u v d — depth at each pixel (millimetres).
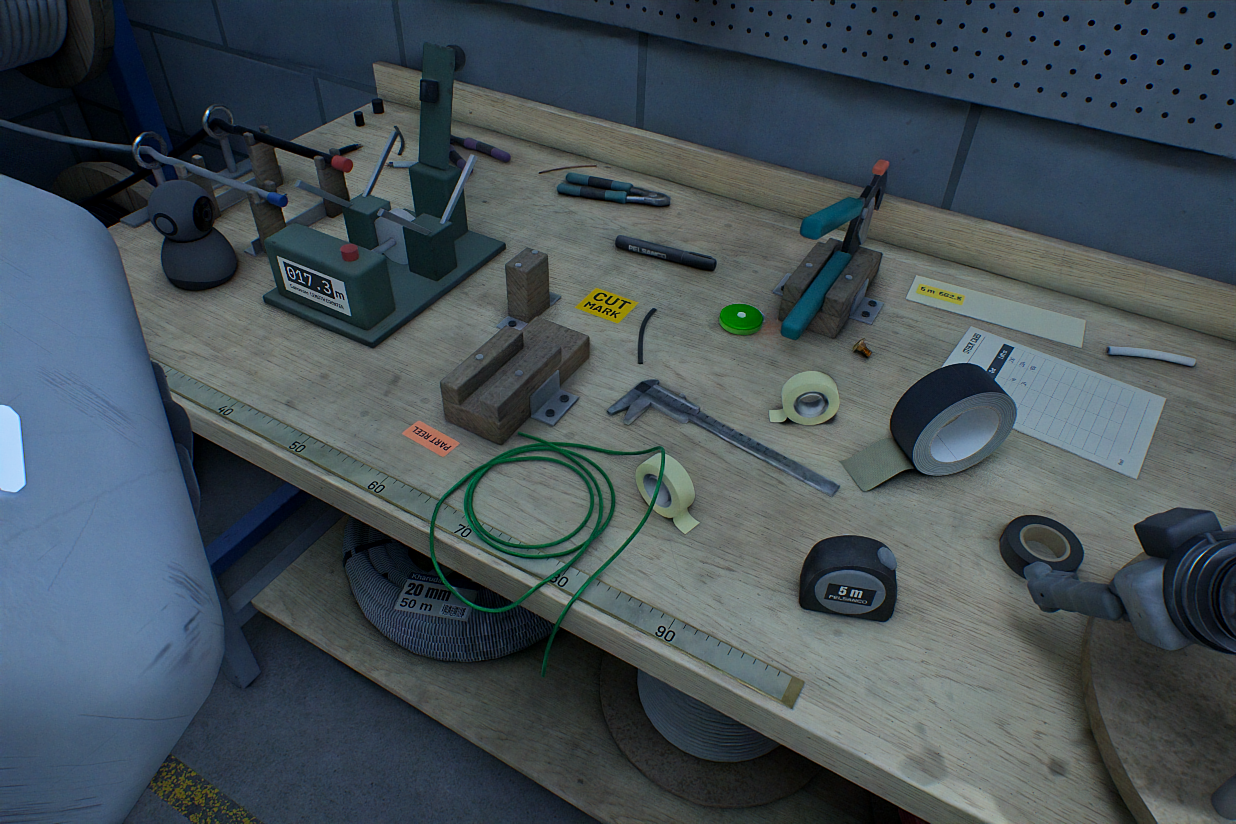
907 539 742
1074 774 587
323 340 937
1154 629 499
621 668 1406
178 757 1491
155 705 69
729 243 1113
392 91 1421
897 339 963
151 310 972
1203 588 470
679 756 1296
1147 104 886
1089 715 588
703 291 1027
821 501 773
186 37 1650
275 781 1463
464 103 1356
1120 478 804
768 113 1125
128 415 87
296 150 1113
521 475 790
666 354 932
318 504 1940
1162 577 496
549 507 761
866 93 1045
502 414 797
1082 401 886
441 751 1510
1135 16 849
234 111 1702
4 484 69
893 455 792
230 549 1781
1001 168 1013
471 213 1158
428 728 1542
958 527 754
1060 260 1019
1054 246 1013
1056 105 930
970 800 572
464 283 1028
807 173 1139
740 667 642
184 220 945
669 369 913
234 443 841
